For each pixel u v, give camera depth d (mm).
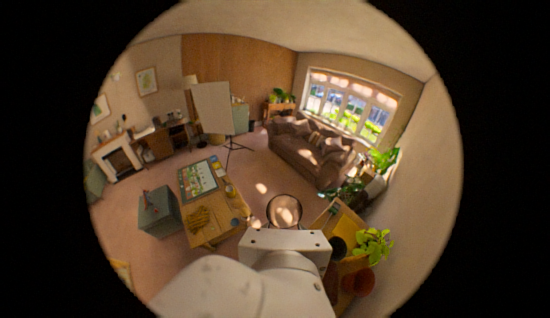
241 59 1780
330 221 537
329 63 1907
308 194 1692
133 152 1257
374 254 288
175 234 953
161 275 539
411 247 196
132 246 581
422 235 176
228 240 1074
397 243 298
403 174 696
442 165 207
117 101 658
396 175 857
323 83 2428
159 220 716
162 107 1419
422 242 155
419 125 671
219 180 1143
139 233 751
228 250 990
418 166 478
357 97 1959
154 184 1364
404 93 1017
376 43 614
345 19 463
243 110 2323
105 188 848
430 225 161
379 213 739
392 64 853
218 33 1125
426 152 414
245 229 1206
